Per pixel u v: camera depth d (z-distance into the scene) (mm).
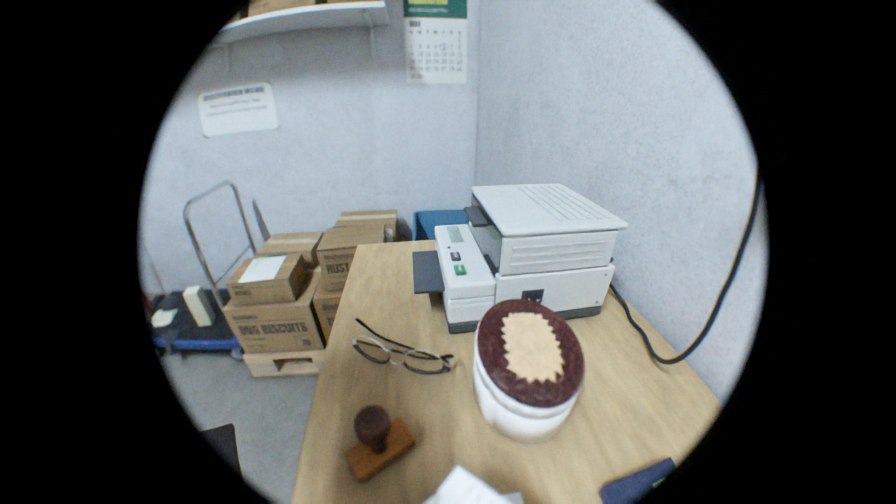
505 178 1063
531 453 247
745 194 254
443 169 1533
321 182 1461
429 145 1461
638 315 416
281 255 1214
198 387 1121
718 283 299
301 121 1303
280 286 1070
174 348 1165
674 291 368
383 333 388
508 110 973
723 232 289
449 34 1226
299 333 1162
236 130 1261
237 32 928
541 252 340
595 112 512
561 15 571
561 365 258
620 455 237
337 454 243
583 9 491
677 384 302
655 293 404
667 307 382
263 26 946
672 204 364
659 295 397
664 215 379
